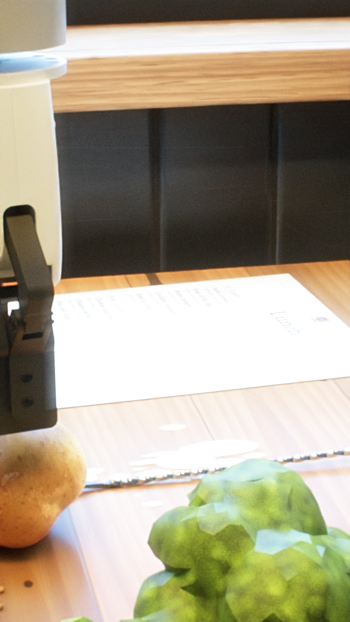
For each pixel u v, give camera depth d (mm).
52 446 732
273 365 979
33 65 684
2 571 724
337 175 1251
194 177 1226
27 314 655
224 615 458
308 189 1250
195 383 950
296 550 465
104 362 985
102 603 695
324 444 864
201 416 903
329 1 1334
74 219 1218
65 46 1191
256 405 919
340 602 462
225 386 945
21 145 661
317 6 1333
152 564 731
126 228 1229
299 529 486
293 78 1184
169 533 476
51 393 704
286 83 1184
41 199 670
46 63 689
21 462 721
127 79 1158
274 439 871
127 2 1298
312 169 1245
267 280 1145
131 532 763
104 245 1230
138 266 1242
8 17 653
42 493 723
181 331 1040
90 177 1210
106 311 1080
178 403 923
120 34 1247
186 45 1190
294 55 1178
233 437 874
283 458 830
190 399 928
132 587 710
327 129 1236
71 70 1147
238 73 1174
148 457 849
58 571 724
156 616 464
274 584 457
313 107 1228
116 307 1088
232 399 928
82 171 1207
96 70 1151
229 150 1225
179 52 1161
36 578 718
